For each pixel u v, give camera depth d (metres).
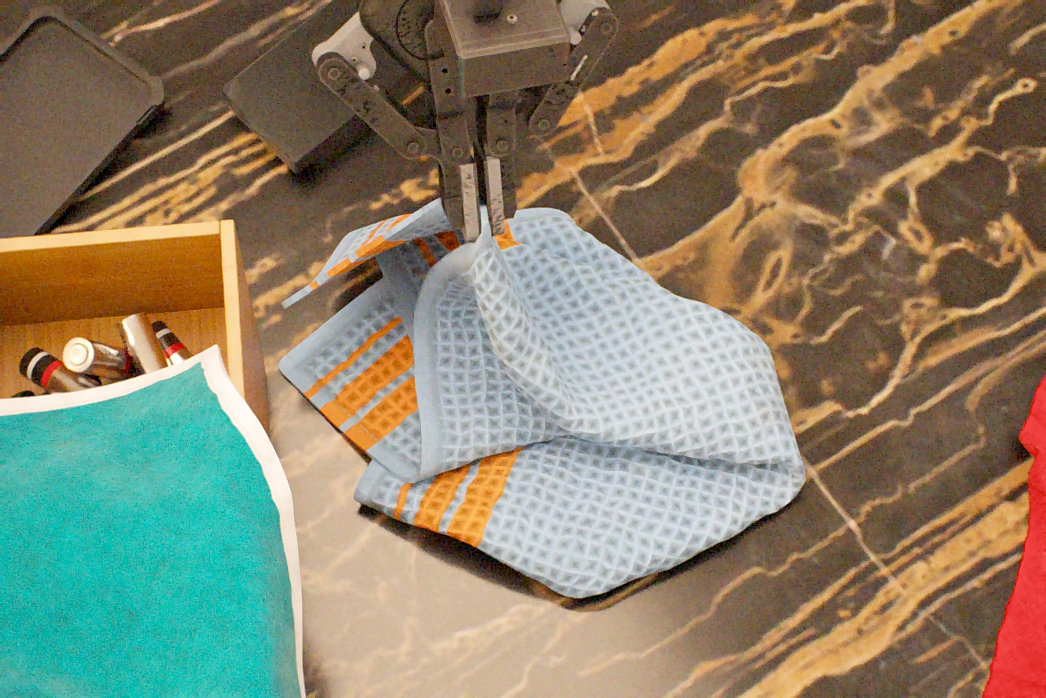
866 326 1.111
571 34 0.941
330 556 1.065
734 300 1.116
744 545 1.069
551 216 1.117
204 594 0.891
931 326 1.112
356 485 1.062
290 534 0.916
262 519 0.905
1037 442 1.083
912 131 1.151
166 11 1.173
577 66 0.948
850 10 1.177
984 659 1.050
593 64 0.949
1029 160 1.146
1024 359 1.106
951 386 1.100
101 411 0.945
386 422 1.082
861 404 1.096
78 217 1.129
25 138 1.137
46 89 1.148
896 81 1.162
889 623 1.056
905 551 1.069
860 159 1.145
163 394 0.947
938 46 1.170
